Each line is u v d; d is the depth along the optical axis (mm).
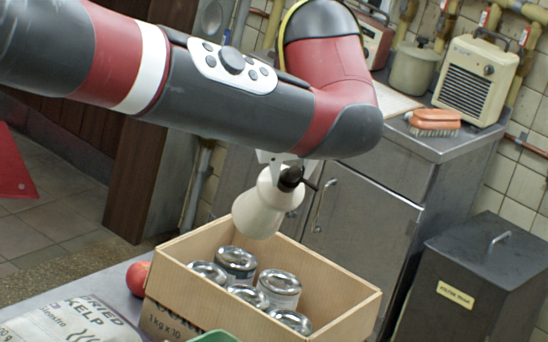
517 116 3256
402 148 2975
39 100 4278
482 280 2909
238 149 3274
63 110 4219
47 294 2061
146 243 3905
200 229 2085
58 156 4284
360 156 3051
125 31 1134
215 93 1189
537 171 3256
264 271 2084
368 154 3036
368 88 1348
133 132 3767
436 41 3288
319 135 1285
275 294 2038
